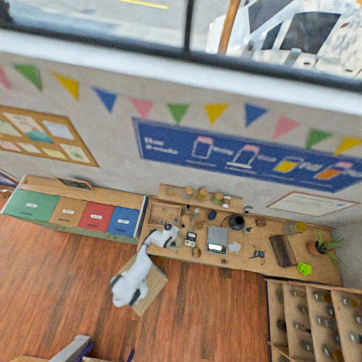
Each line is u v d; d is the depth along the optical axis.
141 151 1.233
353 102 0.764
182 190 1.646
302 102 0.736
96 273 2.425
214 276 2.526
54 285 2.326
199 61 0.780
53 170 1.804
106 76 0.768
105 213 1.860
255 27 3.560
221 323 2.289
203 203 1.606
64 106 0.969
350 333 1.381
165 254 1.775
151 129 1.016
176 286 2.433
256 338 2.249
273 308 2.308
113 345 2.109
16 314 2.164
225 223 1.967
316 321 1.652
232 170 1.265
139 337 2.161
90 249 2.552
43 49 0.754
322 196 1.385
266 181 1.326
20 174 2.070
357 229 1.757
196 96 0.785
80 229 1.963
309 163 1.063
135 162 1.394
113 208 1.890
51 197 1.889
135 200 1.950
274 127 0.870
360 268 1.668
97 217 1.834
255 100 0.757
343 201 1.408
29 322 2.141
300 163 1.076
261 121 0.850
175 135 1.029
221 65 0.780
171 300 2.356
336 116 0.764
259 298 2.449
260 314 2.367
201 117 0.887
